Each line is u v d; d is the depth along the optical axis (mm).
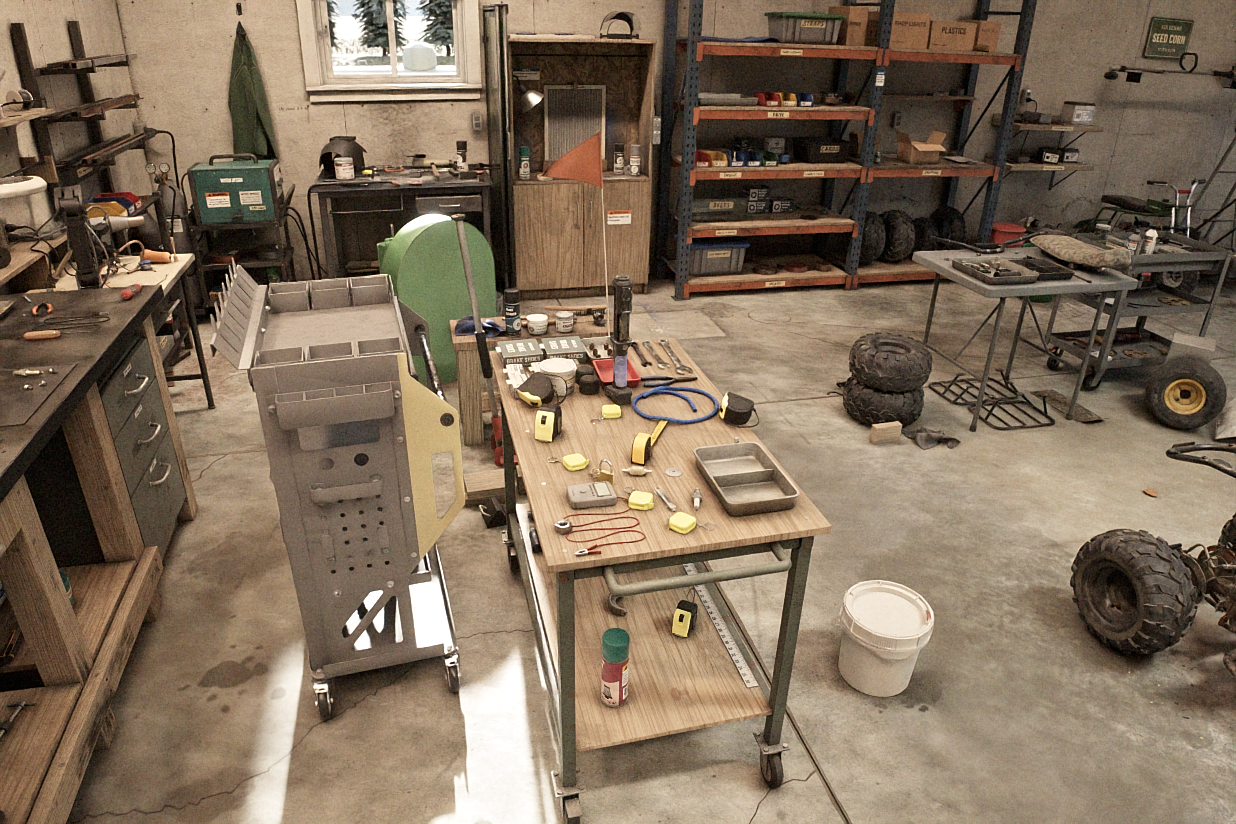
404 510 2032
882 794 1981
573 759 1809
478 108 5140
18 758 1703
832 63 5587
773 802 1959
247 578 2689
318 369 1808
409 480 2000
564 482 1793
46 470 2276
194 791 1930
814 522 1672
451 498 3174
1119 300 3961
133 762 1997
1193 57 6291
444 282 3946
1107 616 2439
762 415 3901
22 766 1685
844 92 5614
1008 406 4057
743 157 5189
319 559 2016
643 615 2220
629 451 1927
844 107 5196
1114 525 3090
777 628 2536
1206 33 6224
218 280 5061
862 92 5347
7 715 1809
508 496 2656
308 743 2081
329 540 1971
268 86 4774
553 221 5143
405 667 2345
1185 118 6529
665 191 5608
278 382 1791
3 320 2365
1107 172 6566
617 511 1694
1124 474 3453
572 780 1840
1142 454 3621
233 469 3328
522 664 2371
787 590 1774
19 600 1785
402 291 3782
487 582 2711
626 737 1837
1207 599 2367
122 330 2306
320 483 1926
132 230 4238
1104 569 2460
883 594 2358
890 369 3632
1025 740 2136
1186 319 5400
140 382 2556
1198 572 2406
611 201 5181
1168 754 2085
